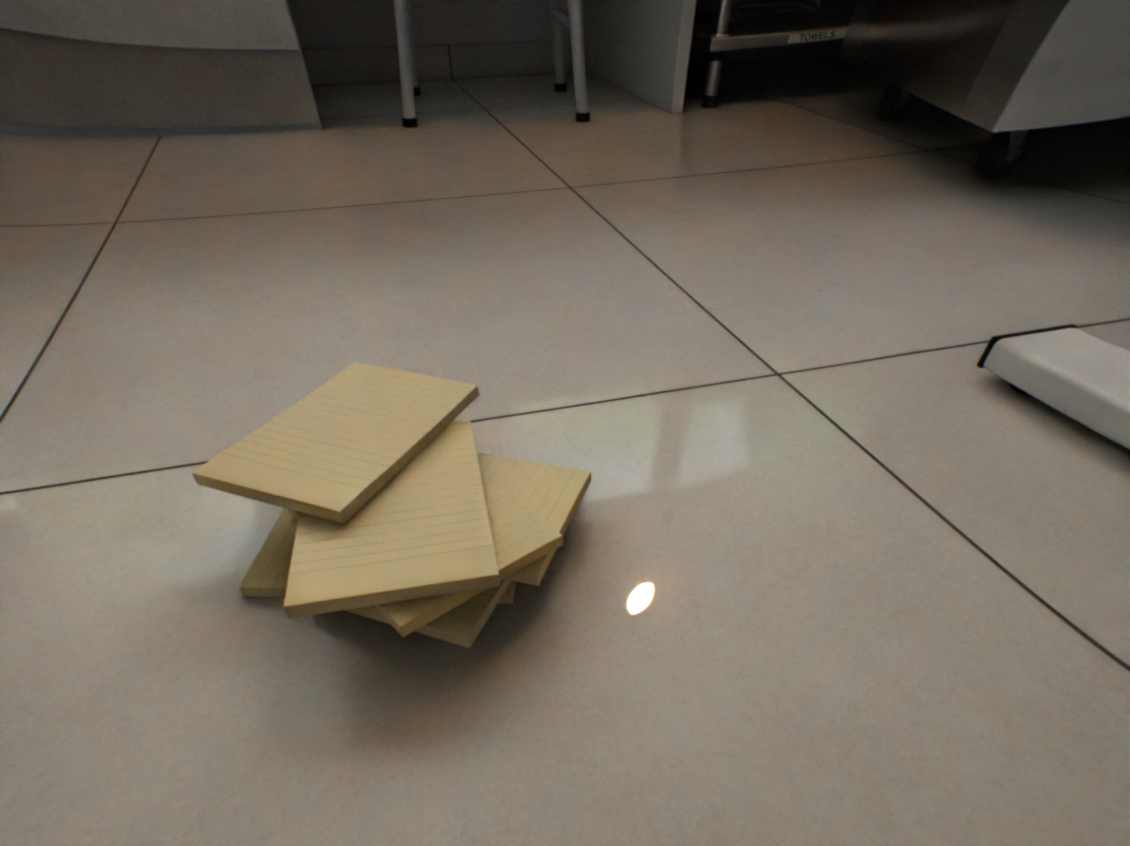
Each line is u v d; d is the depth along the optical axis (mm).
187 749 335
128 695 359
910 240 855
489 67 1792
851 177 1068
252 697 355
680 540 441
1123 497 474
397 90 1669
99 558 435
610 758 327
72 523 461
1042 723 345
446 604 354
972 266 788
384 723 342
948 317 689
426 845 299
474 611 372
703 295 739
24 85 1224
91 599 409
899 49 1140
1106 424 502
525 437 533
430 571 354
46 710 355
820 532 447
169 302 733
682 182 1064
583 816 307
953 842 303
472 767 324
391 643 380
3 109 1239
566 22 1363
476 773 322
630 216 944
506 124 1386
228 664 371
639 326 683
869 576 417
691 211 957
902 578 415
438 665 368
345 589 346
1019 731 341
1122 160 1064
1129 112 881
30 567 431
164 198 1011
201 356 640
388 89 1679
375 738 336
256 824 308
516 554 376
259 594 406
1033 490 479
